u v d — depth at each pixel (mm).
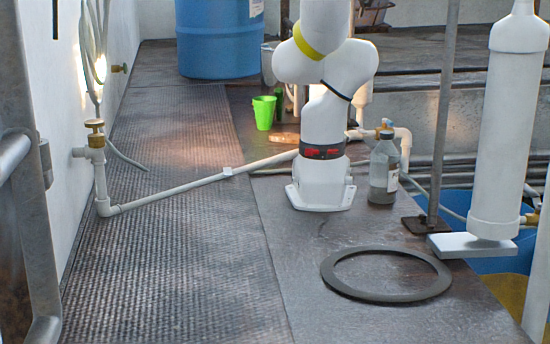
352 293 1354
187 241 1578
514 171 1381
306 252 1542
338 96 1723
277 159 2078
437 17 4407
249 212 1719
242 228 1631
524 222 1470
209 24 3064
